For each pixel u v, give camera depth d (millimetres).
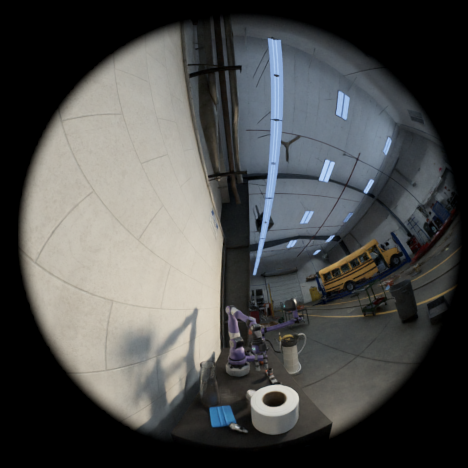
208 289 790
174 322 292
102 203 97
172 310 311
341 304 3021
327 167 3231
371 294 1762
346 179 4458
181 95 211
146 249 255
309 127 2570
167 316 269
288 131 2898
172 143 333
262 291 9453
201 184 812
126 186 163
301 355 921
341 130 2166
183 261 492
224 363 337
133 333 105
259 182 5075
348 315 1590
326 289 5549
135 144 144
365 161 2756
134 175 183
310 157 3899
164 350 166
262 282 10964
